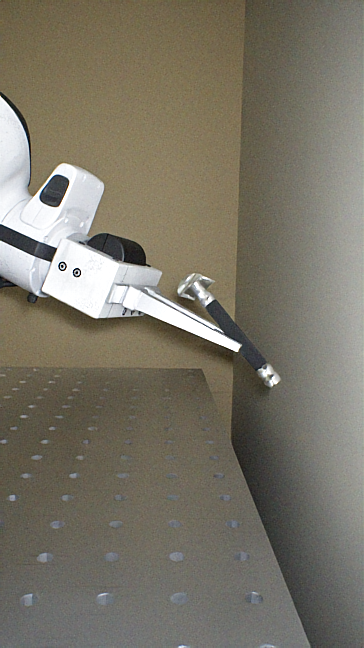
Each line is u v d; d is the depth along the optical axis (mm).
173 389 931
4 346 1139
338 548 527
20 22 1054
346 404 510
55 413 781
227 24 1077
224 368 1174
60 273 467
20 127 480
